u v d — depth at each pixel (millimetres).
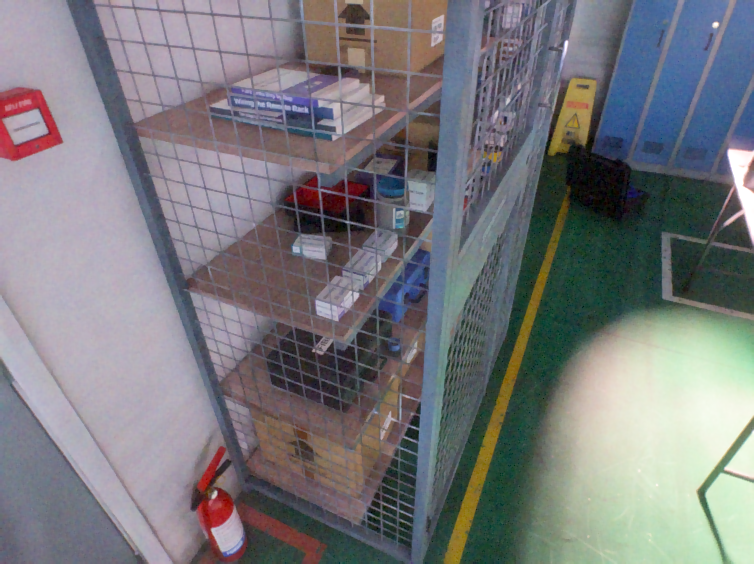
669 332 2404
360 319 1102
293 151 838
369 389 1428
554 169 3955
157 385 1219
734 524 1647
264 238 1358
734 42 3216
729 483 1766
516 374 2189
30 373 889
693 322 2462
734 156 2267
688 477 1785
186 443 1387
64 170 866
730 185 3702
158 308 1156
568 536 1618
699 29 3254
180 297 1170
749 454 1860
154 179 1051
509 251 1569
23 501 960
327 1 1181
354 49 1221
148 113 995
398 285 1614
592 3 3788
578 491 1744
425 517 1303
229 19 1132
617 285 2712
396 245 1313
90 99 877
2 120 718
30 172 814
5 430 889
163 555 1398
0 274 811
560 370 2208
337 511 1534
